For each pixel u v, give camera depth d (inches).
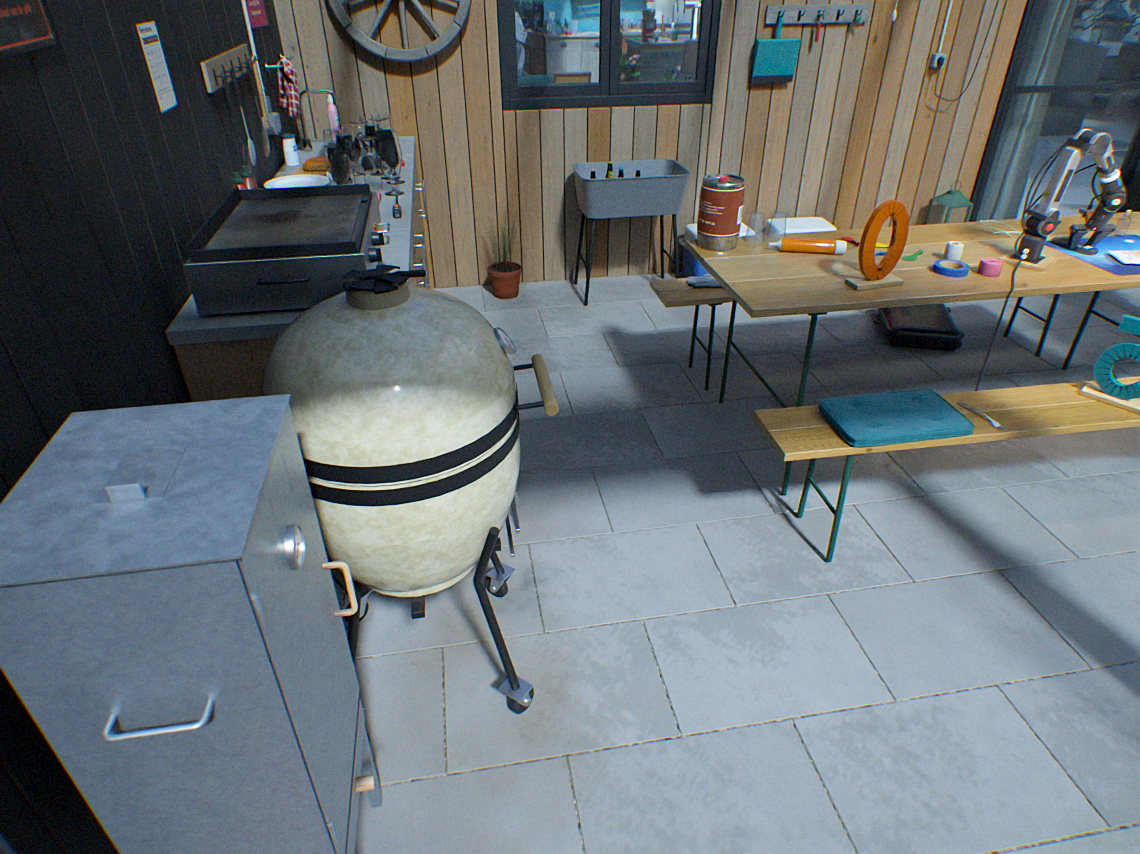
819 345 148.38
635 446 117.56
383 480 54.60
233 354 74.90
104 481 37.75
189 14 89.27
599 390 133.05
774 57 158.24
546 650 82.67
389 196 113.89
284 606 39.77
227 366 75.47
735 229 105.41
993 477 110.10
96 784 39.85
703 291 124.66
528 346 148.56
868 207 183.55
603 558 95.41
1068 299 168.13
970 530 99.83
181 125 82.82
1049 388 95.81
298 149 143.30
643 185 153.30
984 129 177.93
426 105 153.62
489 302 168.02
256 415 43.23
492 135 159.66
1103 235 103.96
